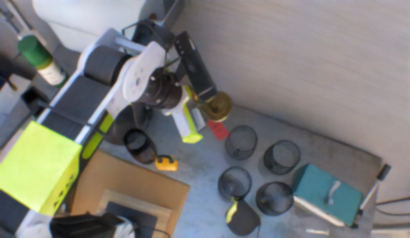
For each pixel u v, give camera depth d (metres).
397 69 0.426
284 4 0.411
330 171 0.706
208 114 0.540
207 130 0.752
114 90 0.272
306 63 0.515
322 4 0.381
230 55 0.588
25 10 0.753
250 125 0.760
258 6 0.435
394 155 0.687
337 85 0.535
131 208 0.637
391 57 0.410
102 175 0.695
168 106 0.411
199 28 0.546
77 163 0.243
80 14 0.432
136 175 0.696
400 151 0.656
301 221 0.653
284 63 0.541
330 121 0.671
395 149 0.658
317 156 0.724
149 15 0.440
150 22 0.334
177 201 0.671
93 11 0.422
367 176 0.700
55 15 0.454
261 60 0.562
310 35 0.447
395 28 0.359
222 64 0.632
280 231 0.643
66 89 0.271
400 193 0.907
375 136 0.644
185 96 0.423
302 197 0.585
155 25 0.340
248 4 0.440
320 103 0.618
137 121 0.713
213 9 0.482
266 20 0.457
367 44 0.410
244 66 0.605
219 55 0.604
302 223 0.651
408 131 0.566
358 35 0.403
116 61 0.280
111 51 0.289
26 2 0.706
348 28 0.399
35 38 0.637
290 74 0.566
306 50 0.483
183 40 0.398
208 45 0.586
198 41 0.587
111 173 0.698
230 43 0.551
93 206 0.662
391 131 0.595
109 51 0.289
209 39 0.566
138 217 0.628
